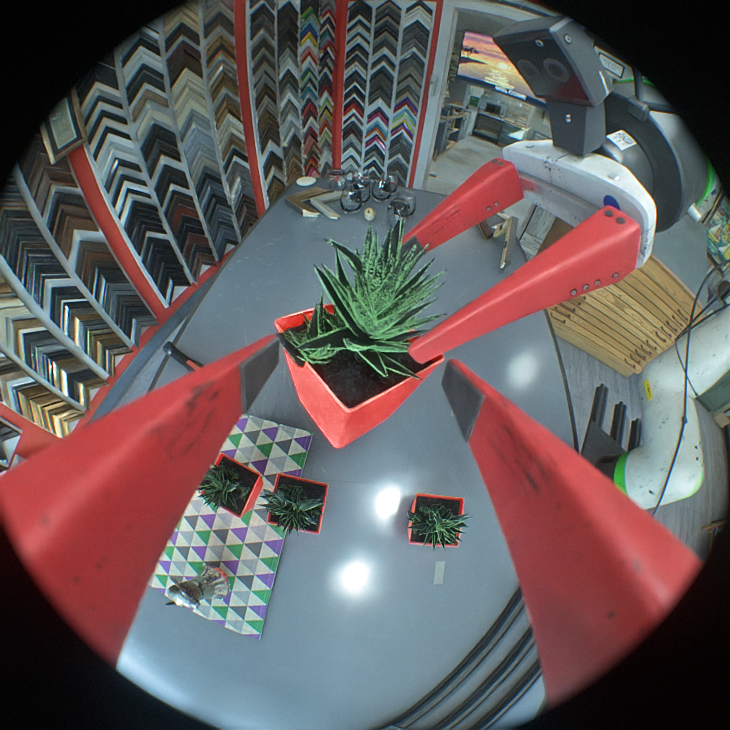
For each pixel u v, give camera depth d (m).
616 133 0.063
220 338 0.592
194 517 0.378
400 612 0.323
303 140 1.809
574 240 0.079
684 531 0.833
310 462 0.462
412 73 1.366
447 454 0.483
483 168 0.132
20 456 0.565
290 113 1.510
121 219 0.898
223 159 1.283
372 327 0.134
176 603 0.210
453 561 0.375
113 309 1.075
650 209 0.055
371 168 2.347
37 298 0.589
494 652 0.244
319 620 0.309
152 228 1.098
